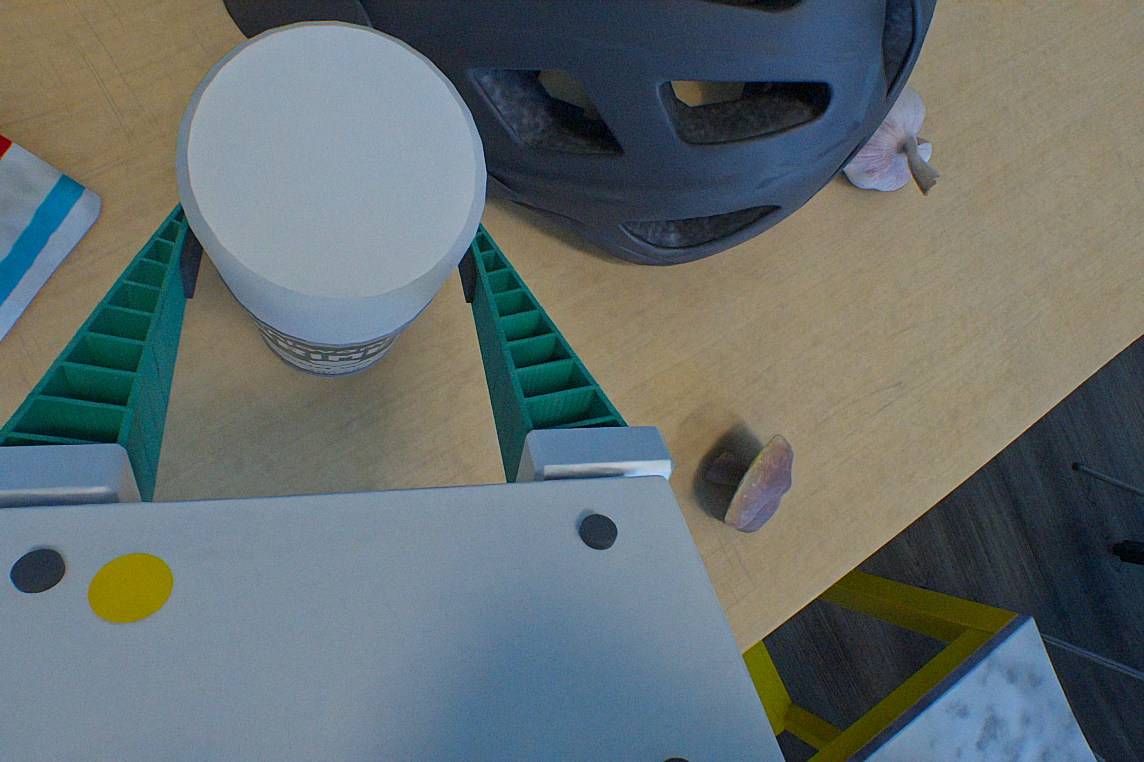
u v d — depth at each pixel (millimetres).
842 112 272
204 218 143
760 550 407
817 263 425
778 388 414
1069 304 489
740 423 406
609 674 101
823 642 1472
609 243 338
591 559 114
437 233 157
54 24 309
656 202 298
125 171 316
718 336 404
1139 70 516
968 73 468
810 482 419
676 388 395
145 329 153
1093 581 1717
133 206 317
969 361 458
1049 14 493
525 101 299
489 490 120
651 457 141
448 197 158
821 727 1193
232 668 92
